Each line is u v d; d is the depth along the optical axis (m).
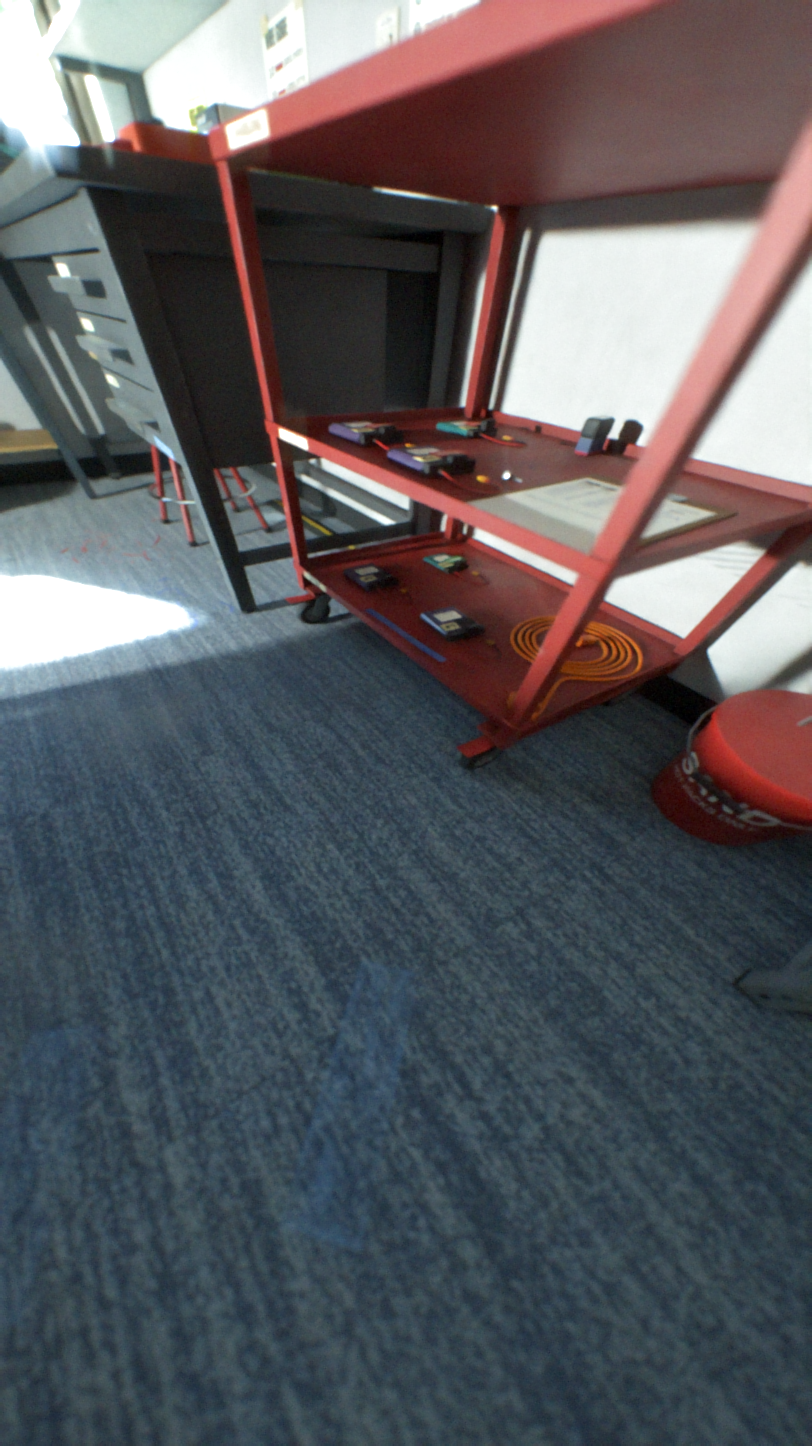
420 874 0.707
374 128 0.408
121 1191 0.449
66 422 1.866
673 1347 0.394
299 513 0.954
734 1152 0.487
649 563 0.439
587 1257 0.429
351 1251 0.426
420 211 0.715
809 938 0.658
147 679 1.029
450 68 0.303
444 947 0.629
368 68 0.345
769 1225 0.449
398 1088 0.515
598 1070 0.534
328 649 1.143
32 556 1.459
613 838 0.769
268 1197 0.450
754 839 0.707
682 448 0.319
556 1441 0.359
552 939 0.643
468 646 0.860
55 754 0.857
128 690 0.999
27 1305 0.397
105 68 1.270
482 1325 0.398
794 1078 0.536
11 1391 0.366
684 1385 0.380
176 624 1.200
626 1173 0.472
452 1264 0.423
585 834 0.772
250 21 0.939
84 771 0.830
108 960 0.601
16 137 1.200
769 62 0.268
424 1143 0.483
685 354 0.660
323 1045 0.542
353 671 1.080
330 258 0.739
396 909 0.665
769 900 0.698
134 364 0.801
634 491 0.357
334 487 1.574
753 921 0.673
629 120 0.361
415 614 0.951
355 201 0.669
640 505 0.359
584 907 0.679
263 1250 0.425
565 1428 0.363
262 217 0.744
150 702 0.973
